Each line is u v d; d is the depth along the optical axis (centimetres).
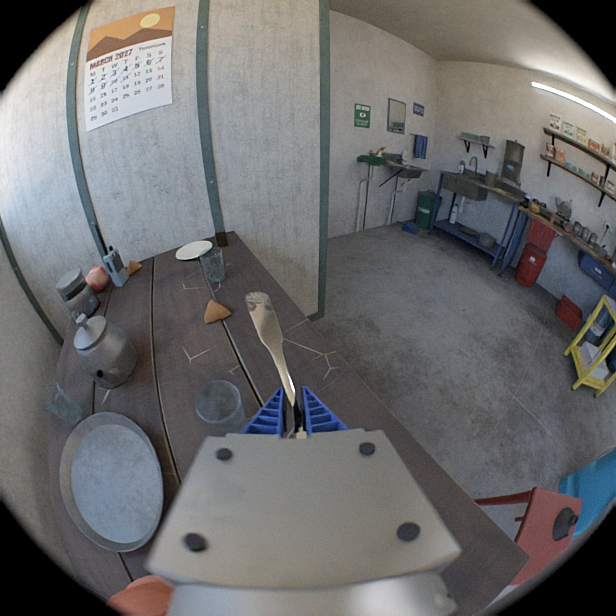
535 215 134.4
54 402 25.4
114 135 43.8
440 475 22.7
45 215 39.7
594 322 101.5
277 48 51.1
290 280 122.3
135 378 35.1
